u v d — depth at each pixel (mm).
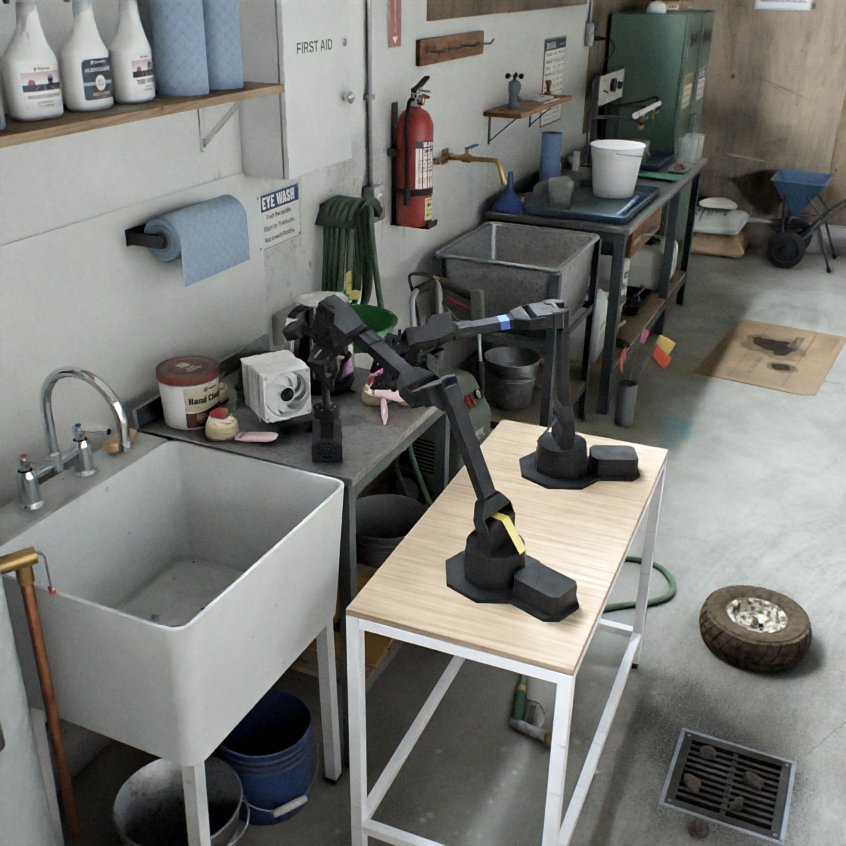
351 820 2217
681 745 2652
